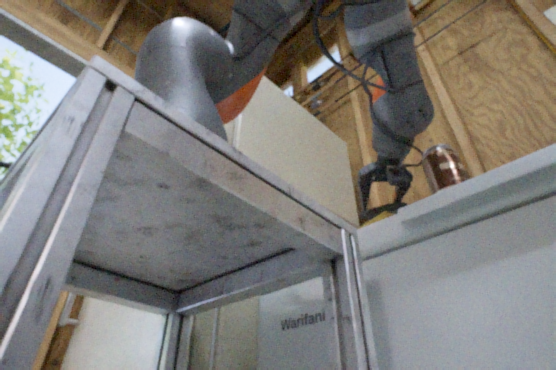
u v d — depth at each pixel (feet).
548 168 1.464
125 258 1.765
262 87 4.247
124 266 1.847
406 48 2.348
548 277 1.312
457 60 5.269
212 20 8.981
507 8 5.033
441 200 1.629
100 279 1.847
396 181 2.706
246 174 1.160
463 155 4.511
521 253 1.409
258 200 1.149
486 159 4.267
